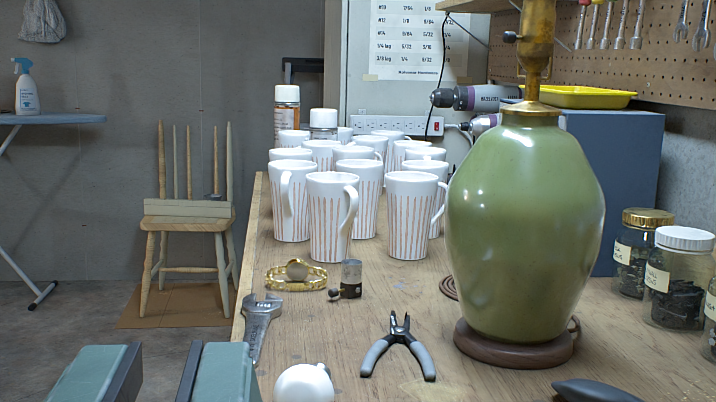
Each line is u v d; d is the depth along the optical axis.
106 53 3.461
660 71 1.049
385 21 1.901
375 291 0.972
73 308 3.294
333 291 0.920
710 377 0.738
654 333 0.852
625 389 0.705
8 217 3.576
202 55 3.515
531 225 0.688
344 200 1.068
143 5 3.434
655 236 0.876
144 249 3.691
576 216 0.693
